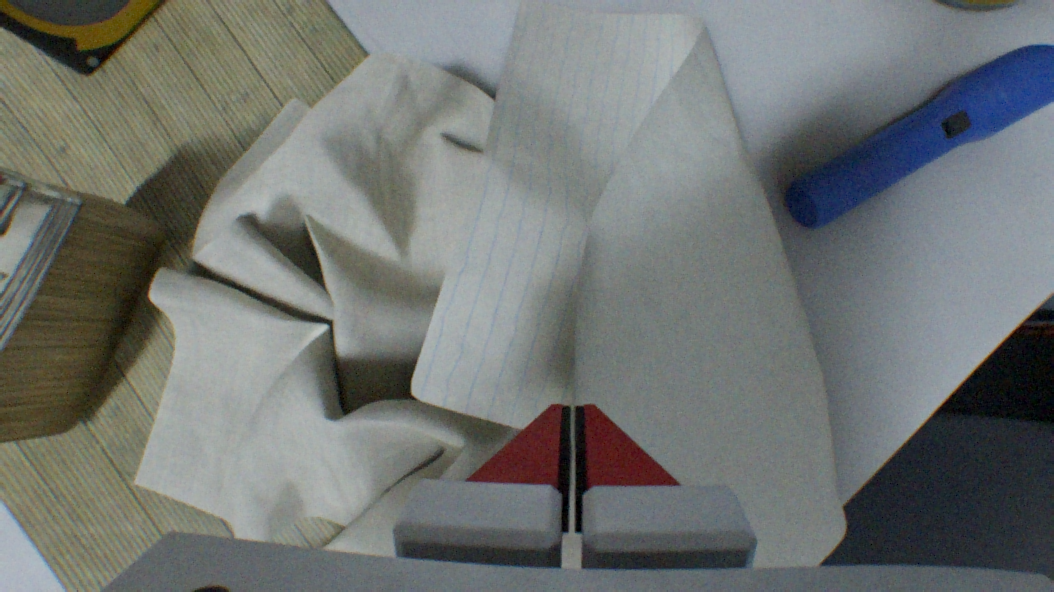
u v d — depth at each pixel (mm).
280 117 217
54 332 170
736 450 190
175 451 198
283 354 196
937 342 225
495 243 167
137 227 189
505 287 164
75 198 160
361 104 175
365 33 227
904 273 228
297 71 221
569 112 224
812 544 199
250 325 185
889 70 240
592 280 131
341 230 197
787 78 236
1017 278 231
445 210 211
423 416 159
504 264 166
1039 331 435
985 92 207
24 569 193
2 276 147
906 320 225
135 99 215
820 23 241
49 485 194
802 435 191
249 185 181
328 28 224
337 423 147
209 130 215
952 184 235
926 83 241
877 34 242
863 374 221
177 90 217
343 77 221
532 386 161
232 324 188
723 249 178
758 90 234
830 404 219
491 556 54
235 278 191
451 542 54
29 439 196
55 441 197
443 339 156
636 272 151
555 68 228
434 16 230
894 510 409
